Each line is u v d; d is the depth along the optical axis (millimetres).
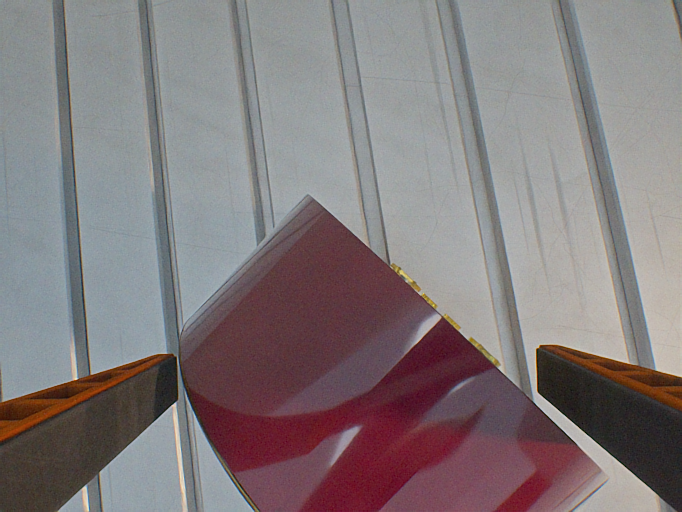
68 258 250
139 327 238
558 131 218
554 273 212
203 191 241
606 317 207
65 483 62
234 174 239
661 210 208
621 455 67
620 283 218
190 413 242
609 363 81
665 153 210
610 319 206
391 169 228
